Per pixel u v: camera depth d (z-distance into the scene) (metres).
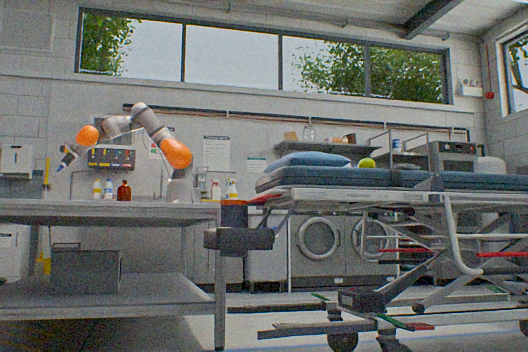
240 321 2.885
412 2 5.374
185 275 3.893
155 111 4.919
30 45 4.719
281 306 2.028
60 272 2.346
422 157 5.272
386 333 1.593
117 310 2.016
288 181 1.627
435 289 4.674
